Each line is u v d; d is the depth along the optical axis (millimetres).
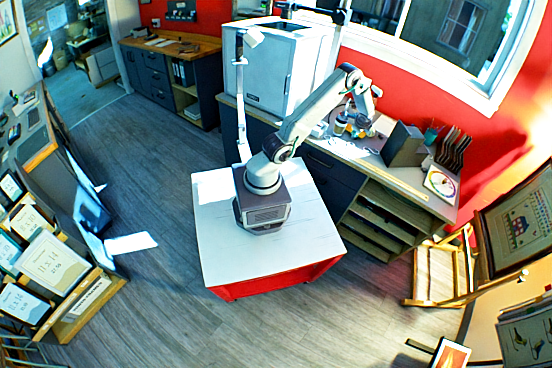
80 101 2555
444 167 1071
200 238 801
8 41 640
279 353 1048
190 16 1598
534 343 301
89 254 939
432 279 1410
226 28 940
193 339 1035
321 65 1139
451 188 956
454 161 1026
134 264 1278
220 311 1185
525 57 538
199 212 873
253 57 987
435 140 1229
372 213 1267
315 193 997
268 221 781
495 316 842
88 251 915
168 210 1600
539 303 383
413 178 987
